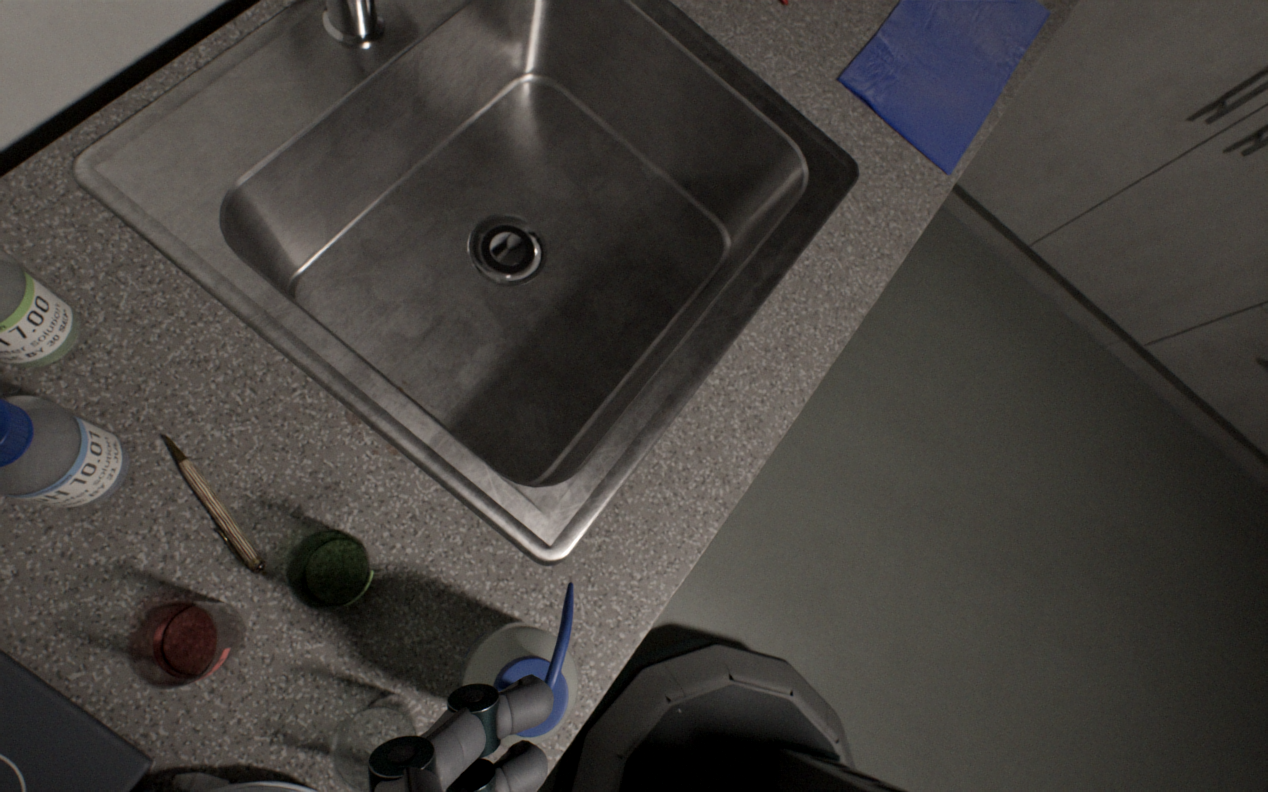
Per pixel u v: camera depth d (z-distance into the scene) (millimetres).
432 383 768
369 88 660
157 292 561
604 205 876
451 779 184
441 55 722
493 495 585
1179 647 1819
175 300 563
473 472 585
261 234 666
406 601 550
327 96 637
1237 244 1512
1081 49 1417
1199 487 1973
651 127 864
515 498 588
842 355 1784
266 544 535
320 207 721
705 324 674
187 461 529
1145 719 1739
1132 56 1372
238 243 619
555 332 818
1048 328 1980
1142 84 1397
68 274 548
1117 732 1710
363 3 619
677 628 1506
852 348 1797
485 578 569
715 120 797
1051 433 1889
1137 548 1865
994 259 1994
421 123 776
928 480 1755
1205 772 1743
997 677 1666
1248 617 1900
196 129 599
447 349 781
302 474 554
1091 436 1921
